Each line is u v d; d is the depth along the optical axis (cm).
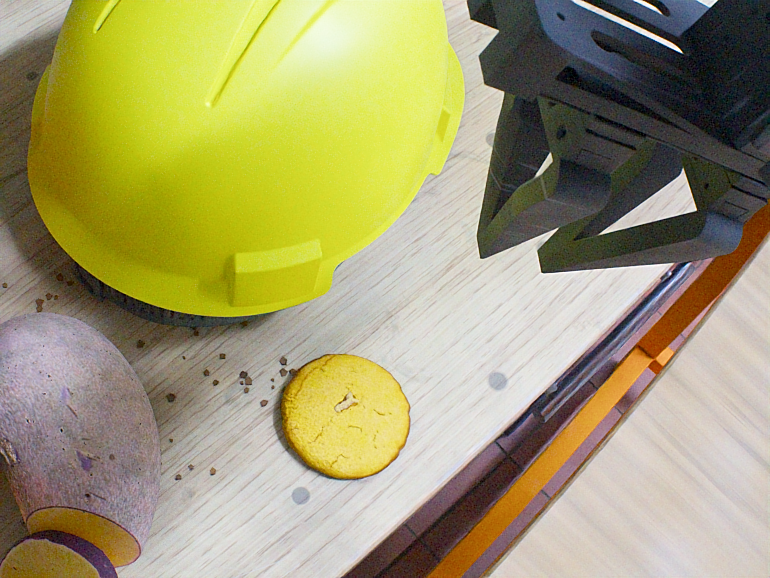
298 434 43.0
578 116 23.7
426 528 132.1
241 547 41.2
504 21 21.3
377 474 43.6
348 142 38.1
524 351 47.6
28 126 50.3
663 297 59.1
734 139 21.6
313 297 43.9
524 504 121.6
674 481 41.5
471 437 45.1
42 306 45.3
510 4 21.2
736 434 43.0
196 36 34.7
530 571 38.8
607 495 40.8
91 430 35.8
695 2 25.4
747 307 46.5
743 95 21.5
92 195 39.1
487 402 46.1
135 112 35.6
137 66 35.1
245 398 44.6
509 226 27.5
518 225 27.3
